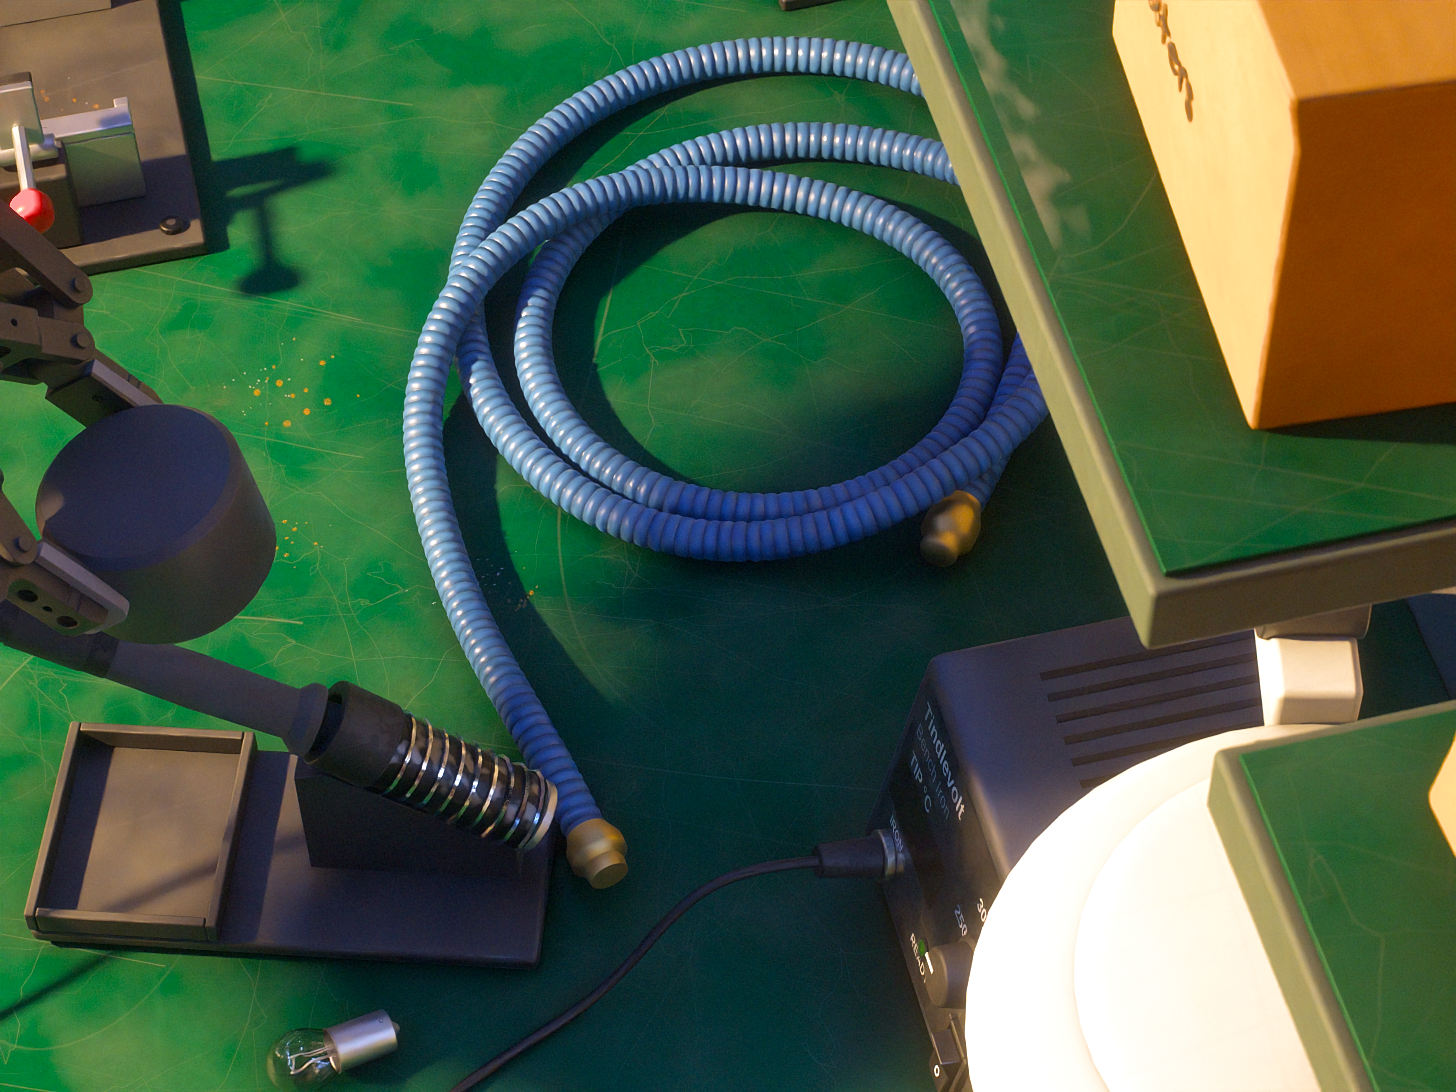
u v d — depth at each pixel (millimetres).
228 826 1219
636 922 1216
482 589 1312
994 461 1309
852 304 1402
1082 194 796
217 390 1378
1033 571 1314
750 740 1266
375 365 1385
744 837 1239
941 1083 1144
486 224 1413
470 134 1468
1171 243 786
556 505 1338
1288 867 679
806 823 1242
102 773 1247
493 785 1176
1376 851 681
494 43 1503
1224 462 745
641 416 1366
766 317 1399
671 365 1383
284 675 1287
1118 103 815
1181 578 727
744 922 1216
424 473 1326
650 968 1204
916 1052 1182
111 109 1408
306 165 1457
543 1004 1196
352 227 1434
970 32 831
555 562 1320
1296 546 730
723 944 1210
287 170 1455
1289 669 916
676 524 1310
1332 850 681
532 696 1250
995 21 834
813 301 1404
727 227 1431
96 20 1504
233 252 1426
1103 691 1138
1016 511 1333
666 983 1200
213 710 1149
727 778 1255
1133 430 751
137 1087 1177
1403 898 674
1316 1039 666
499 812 1179
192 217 1427
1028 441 1355
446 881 1215
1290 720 920
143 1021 1194
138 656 1138
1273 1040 848
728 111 1474
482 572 1317
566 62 1495
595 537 1327
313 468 1351
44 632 1128
